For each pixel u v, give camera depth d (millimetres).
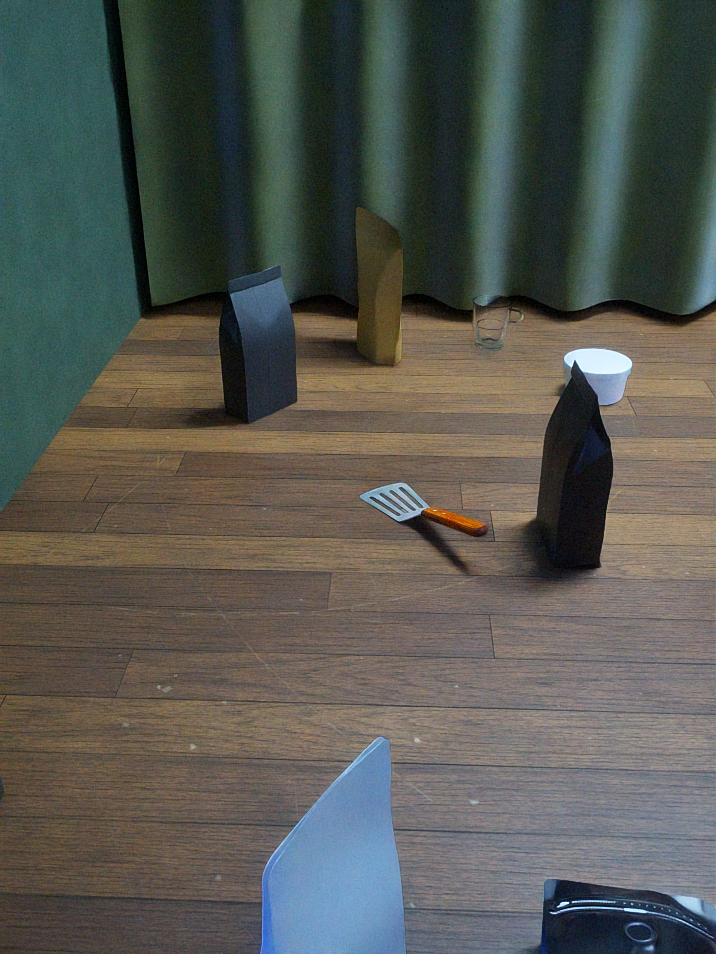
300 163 1991
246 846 872
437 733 997
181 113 1965
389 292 1799
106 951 781
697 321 2091
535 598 1203
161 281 2073
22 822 896
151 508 1396
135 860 858
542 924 757
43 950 781
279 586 1226
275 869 543
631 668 1086
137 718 1016
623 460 1526
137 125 1912
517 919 806
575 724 1008
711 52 1802
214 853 865
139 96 1888
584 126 1874
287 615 1172
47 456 1539
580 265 2012
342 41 1867
